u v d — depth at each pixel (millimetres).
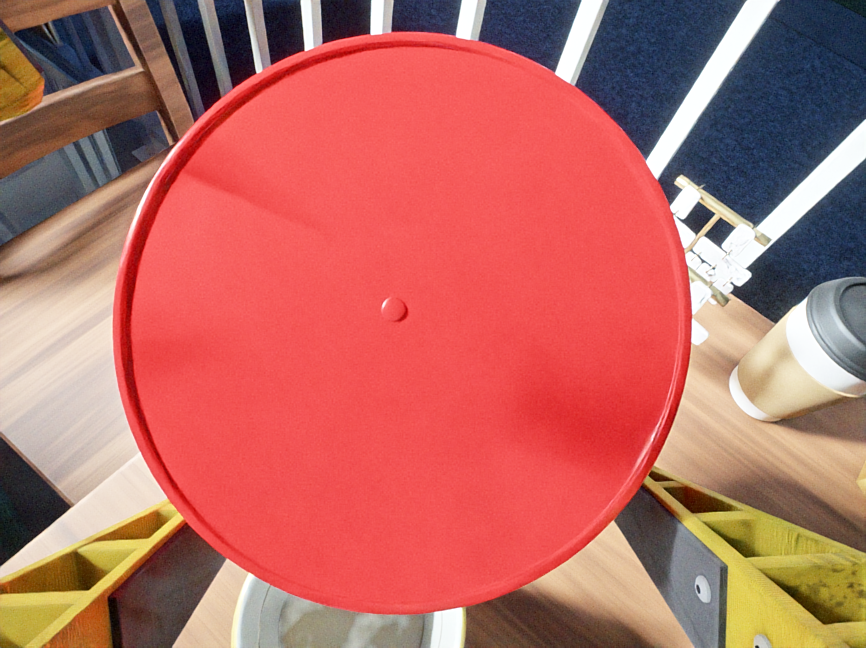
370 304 79
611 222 78
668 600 80
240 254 81
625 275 77
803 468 361
